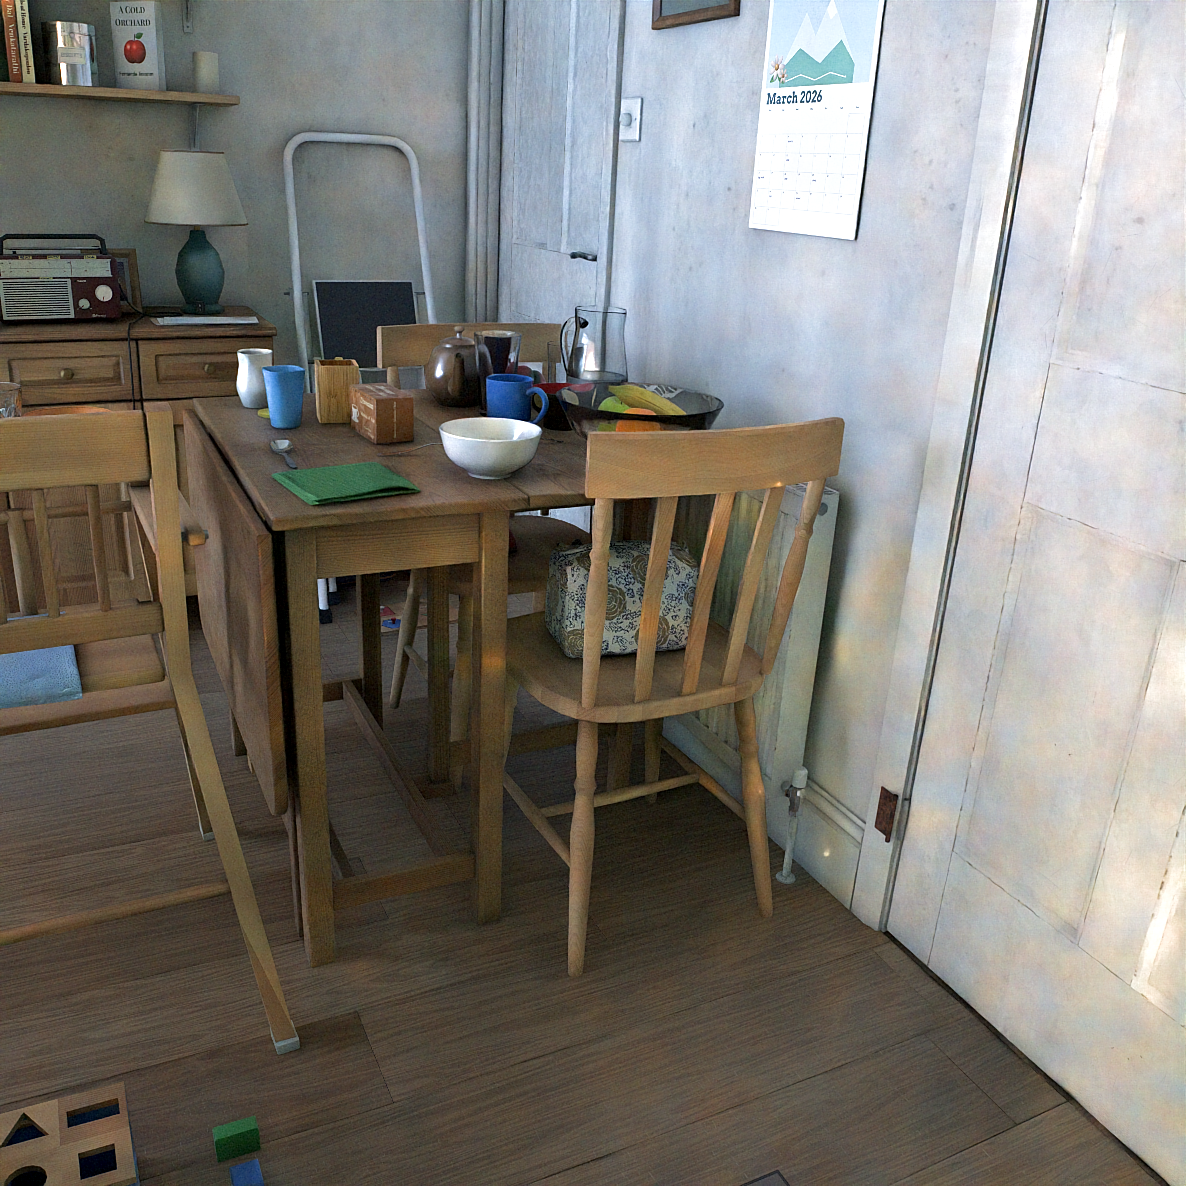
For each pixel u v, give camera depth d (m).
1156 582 1.311
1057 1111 1.497
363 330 2.976
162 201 2.617
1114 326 1.315
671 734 2.418
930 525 1.614
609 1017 1.631
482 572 1.585
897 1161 1.407
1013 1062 1.581
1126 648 1.357
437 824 1.850
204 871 1.908
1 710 1.728
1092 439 1.360
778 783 1.943
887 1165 1.401
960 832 1.662
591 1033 1.598
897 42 1.572
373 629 2.318
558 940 1.791
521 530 2.365
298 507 1.439
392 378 2.237
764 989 1.706
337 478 1.551
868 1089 1.522
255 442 1.754
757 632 1.919
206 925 1.773
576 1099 1.480
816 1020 1.646
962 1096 1.516
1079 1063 1.492
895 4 1.565
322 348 2.929
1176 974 1.340
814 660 1.877
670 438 1.413
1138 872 1.372
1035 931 1.541
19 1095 1.423
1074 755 1.449
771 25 1.820
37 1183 1.286
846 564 1.827
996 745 1.580
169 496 1.320
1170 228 1.231
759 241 1.936
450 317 3.266
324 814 1.606
